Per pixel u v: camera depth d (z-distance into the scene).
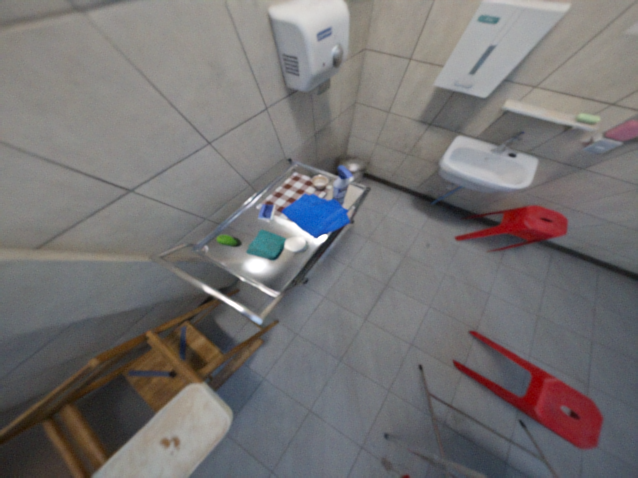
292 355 1.191
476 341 1.238
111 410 0.695
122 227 0.500
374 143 1.399
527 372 1.162
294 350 1.203
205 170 0.593
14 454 0.509
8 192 0.311
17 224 0.342
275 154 0.835
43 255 0.377
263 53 0.501
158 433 0.537
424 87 0.896
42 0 0.235
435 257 1.513
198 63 0.403
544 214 1.114
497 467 0.972
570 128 0.758
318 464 0.970
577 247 1.409
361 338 1.239
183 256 0.781
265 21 0.454
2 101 0.257
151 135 0.419
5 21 0.226
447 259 1.506
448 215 1.705
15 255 0.341
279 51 0.517
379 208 1.734
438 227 1.644
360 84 1.030
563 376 1.155
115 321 0.708
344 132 1.316
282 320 1.284
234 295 1.360
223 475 0.948
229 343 1.217
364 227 1.636
